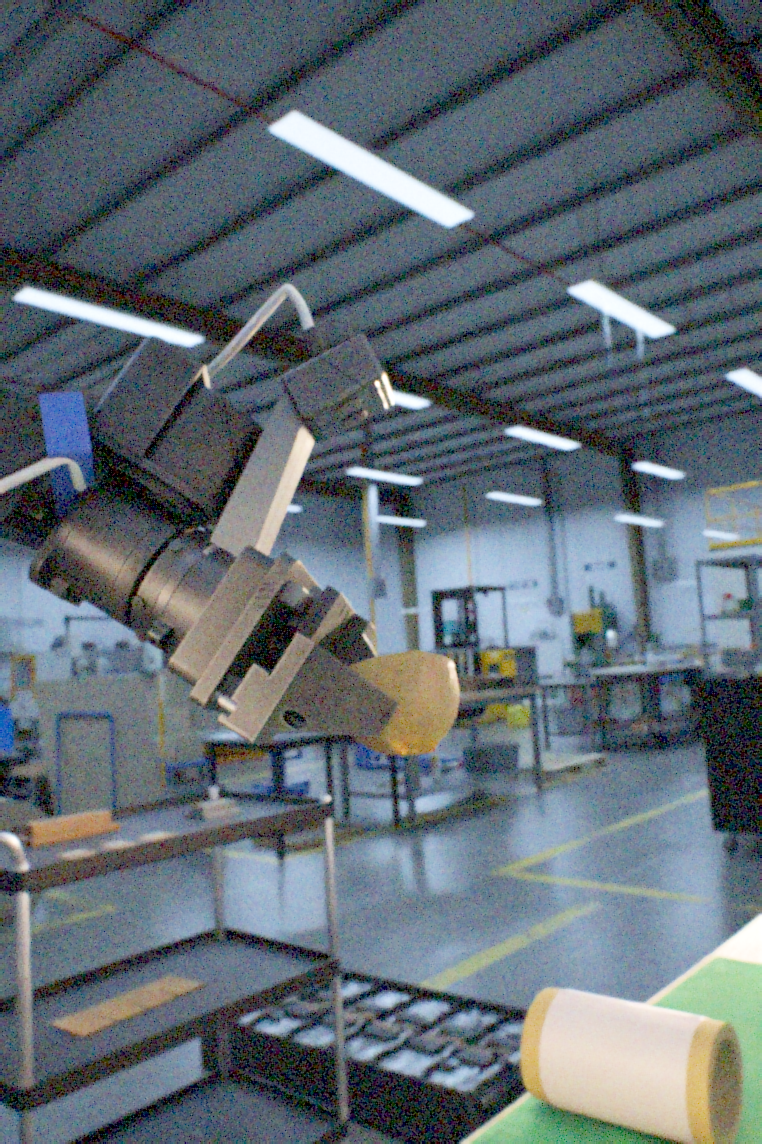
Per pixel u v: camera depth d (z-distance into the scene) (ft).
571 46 28.695
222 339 48.937
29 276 40.651
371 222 40.832
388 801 24.091
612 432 84.136
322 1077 7.717
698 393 70.733
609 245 43.825
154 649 51.328
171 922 13.766
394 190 26.916
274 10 27.229
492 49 29.582
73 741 22.895
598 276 48.318
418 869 16.229
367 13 27.590
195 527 1.349
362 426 74.882
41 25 22.638
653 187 39.198
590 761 28.415
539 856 16.680
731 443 80.621
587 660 32.641
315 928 13.013
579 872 15.325
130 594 1.267
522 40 29.232
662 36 29.443
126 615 1.294
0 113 31.389
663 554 83.853
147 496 1.356
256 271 45.200
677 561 83.704
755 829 15.566
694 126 34.721
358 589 108.901
